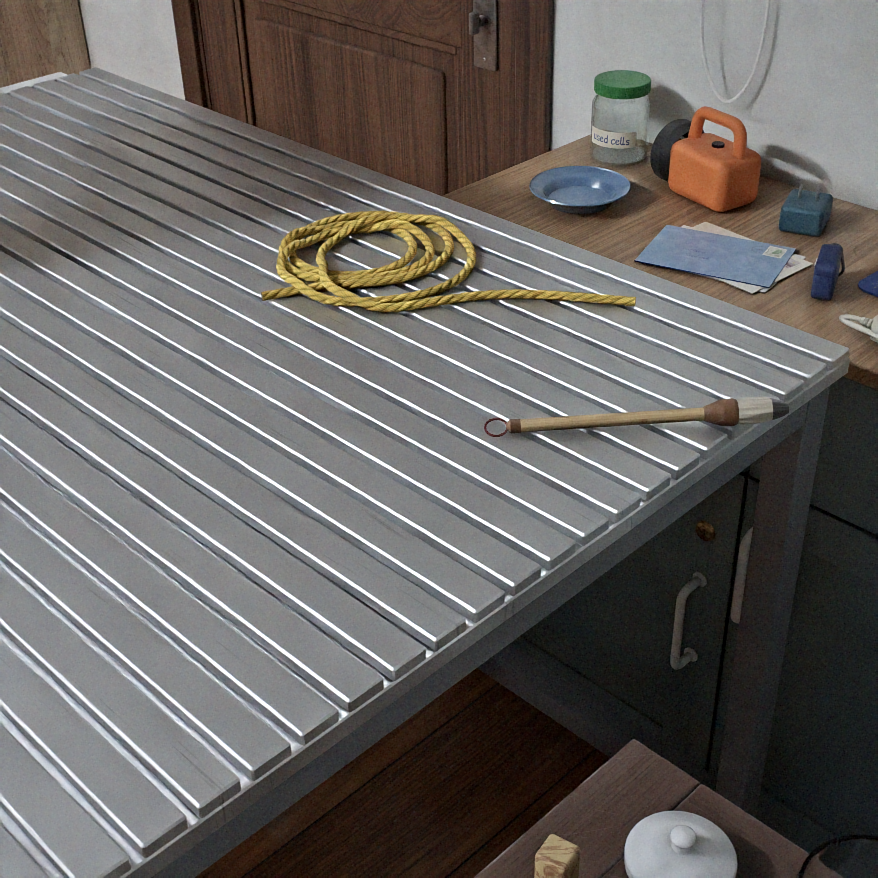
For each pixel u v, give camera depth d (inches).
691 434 41.76
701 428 42.04
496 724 76.66
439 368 45.74
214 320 49.24
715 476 43.16
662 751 63.27
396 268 52.21
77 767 30.45
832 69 60.74
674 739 68.71
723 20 63.93
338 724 32.10
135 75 107.01
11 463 41.35
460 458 40.94
